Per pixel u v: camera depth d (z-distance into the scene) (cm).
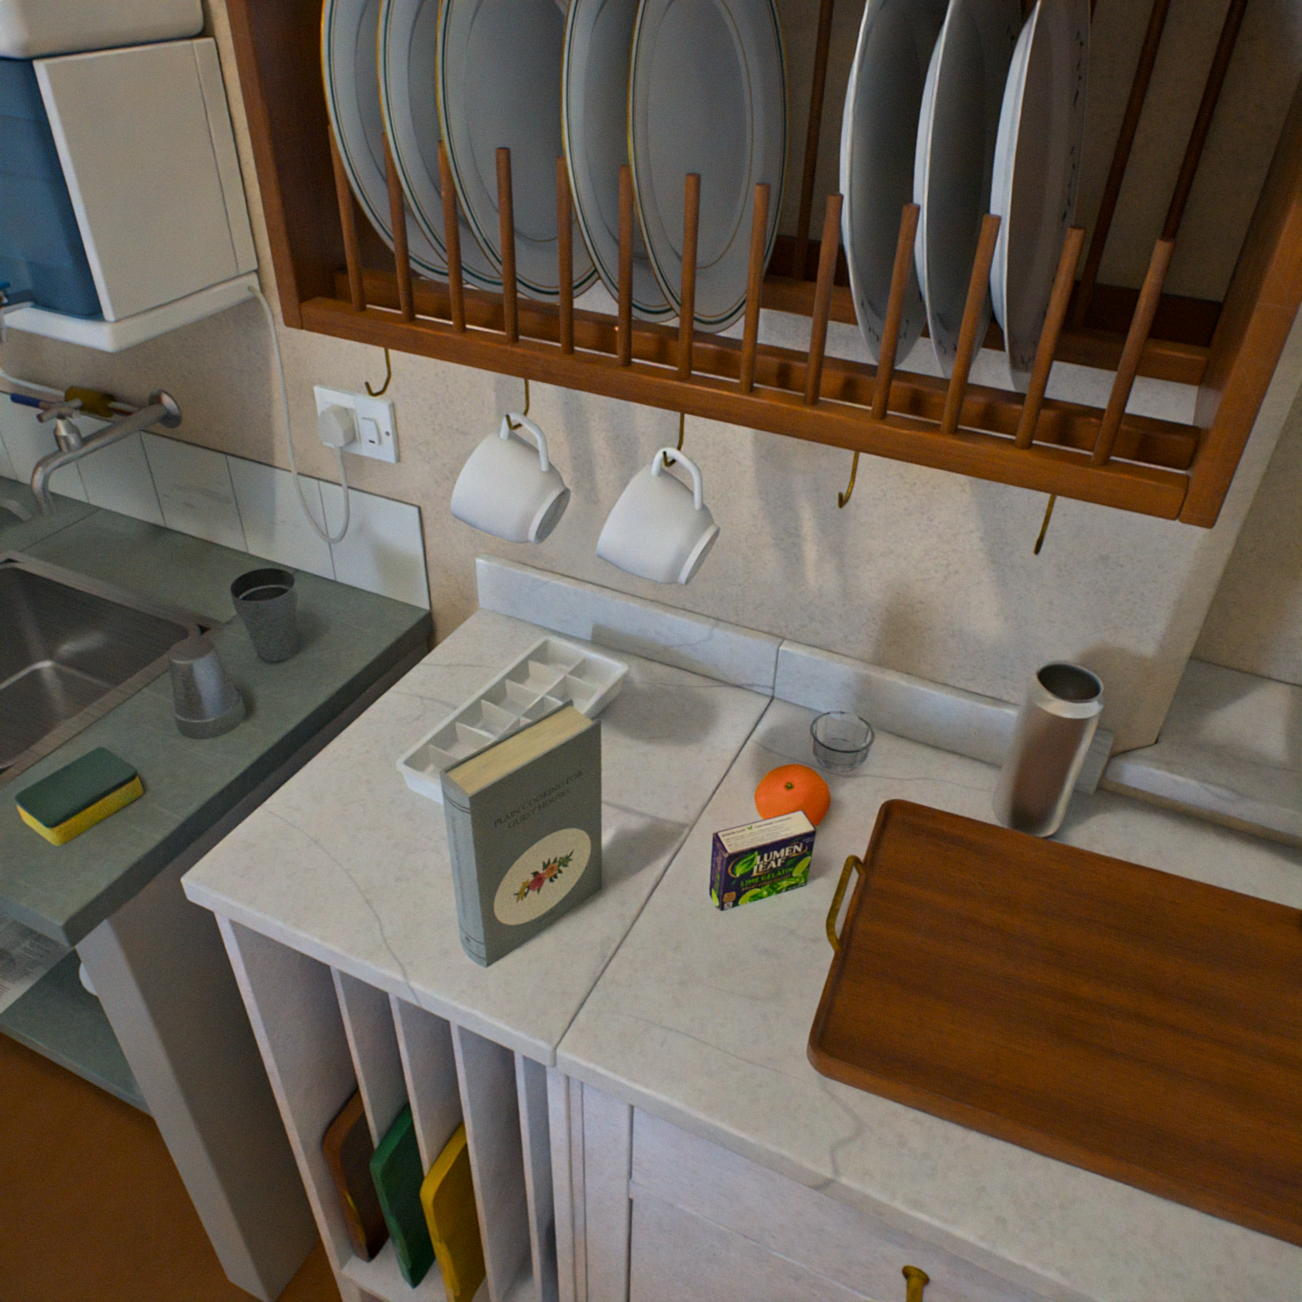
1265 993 86.3
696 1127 78.1
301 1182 145.8
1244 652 113.5
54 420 147.9
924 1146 75.7
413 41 73.1
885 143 69.5
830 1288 86.2
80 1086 173.6
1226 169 75.0
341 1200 129.8
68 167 94.8
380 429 121.7
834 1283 85.6
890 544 102.3
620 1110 85.7
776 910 92.6
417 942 88.8
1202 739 105.0
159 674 123.1
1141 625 95.7
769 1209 84.0
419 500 126.4
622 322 71.2
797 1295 90.1
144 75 98.6
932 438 65.5
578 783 84.2
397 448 123.1
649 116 68.2
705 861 96.9
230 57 105.4
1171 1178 71.8
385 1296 136.6
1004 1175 74.1
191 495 143.6
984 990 85.8
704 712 114.1
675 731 111.5
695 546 74.7
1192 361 74.4
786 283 84.8
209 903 93.7
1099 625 97.4
